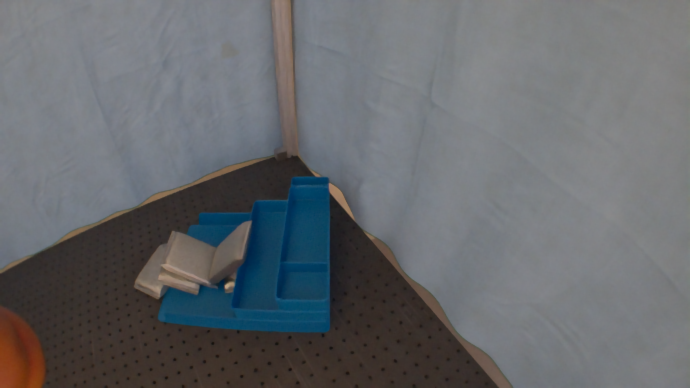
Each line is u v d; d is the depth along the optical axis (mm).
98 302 471
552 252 275
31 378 112
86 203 577
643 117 151
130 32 434
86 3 345
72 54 381
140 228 620
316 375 425
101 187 588
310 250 499
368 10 379
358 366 438
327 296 403
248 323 451
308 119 687
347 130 587
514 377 392
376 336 478
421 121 391
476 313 417
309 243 510
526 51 225
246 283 486
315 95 622
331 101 591
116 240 589
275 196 712
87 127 486
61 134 454
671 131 136
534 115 245
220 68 606
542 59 214
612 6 134
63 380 343
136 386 373
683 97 117
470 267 407
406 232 517
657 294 174
